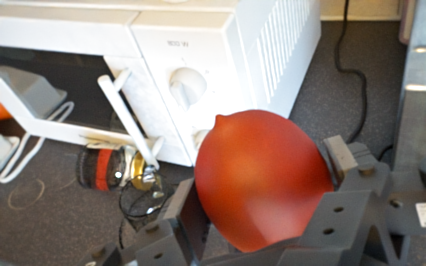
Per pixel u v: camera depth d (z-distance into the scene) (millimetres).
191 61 405
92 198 601
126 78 450
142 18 405
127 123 465
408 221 116
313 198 149
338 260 76
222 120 152
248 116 154
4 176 674
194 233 152
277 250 101
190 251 146
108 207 583
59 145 700
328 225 92
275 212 145
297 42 584
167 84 450
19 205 627
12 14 478
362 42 694
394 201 115
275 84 515
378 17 717
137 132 481
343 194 103
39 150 703
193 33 375
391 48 667
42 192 634
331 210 98
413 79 361
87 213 584
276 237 150
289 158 146
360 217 91
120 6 431
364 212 93
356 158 144
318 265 76
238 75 404
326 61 684
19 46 510
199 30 370
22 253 565
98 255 132
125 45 427
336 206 99
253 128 149
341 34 702
